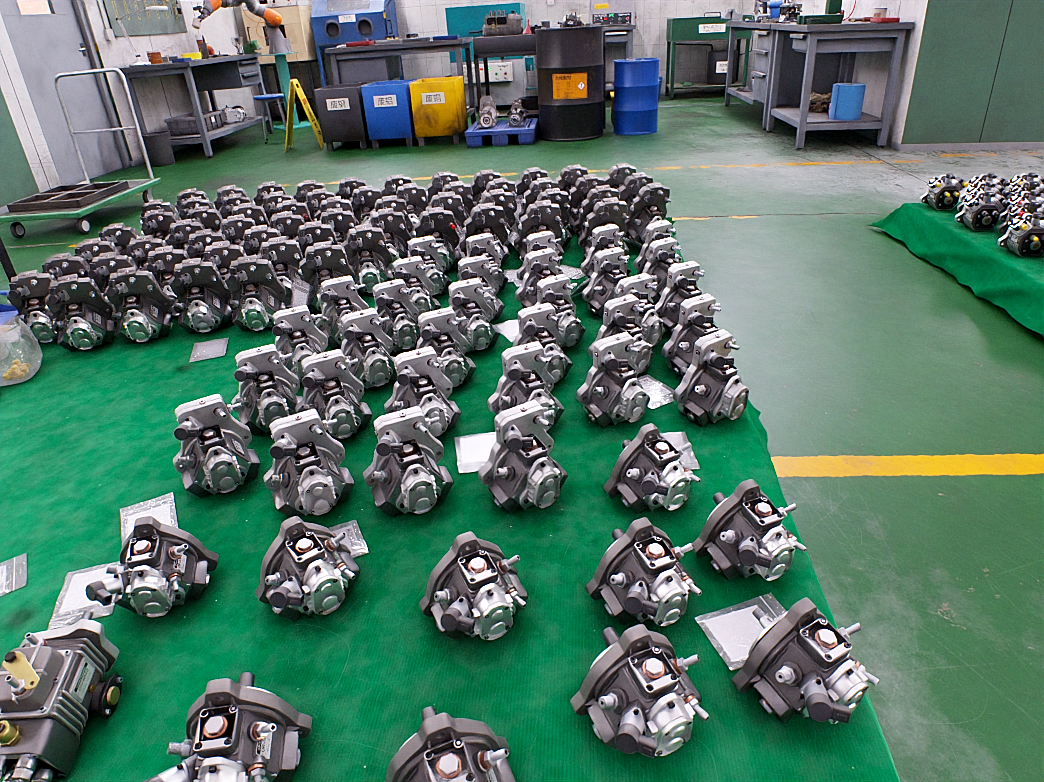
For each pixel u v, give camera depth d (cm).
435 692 89.8
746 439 138.0
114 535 122.2
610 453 136.4
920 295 236.7
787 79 550.5
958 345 201.4
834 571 124.6
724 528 103.2
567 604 102.1
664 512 119.6
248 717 76.1
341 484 123.2
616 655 79.1
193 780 71.4
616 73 563.7
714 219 334.5
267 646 98.0
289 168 533.6
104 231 240.0
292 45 788.3
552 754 81.2
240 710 75.4
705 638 95.0
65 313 189.1
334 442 125.7
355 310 186.2
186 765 71.3
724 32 747.7
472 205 274.4
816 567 125.8
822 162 441.4
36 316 196.0
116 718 88.2
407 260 194.6
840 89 466.9
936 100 444.6
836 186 382.1
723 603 100.4
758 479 126.2
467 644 96.5
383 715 87.1
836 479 148.5
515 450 111.7
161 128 644.4
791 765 78.0
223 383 174.0
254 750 74.0
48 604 107.4
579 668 91.9
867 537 131.8
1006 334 206.1
